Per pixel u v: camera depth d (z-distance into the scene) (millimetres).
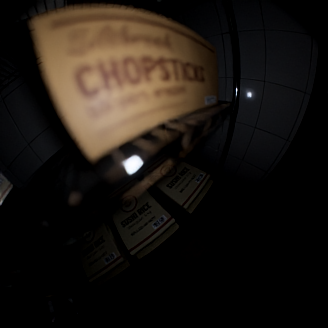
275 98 158
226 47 160
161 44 50
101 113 63
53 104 186
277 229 233
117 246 300
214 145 621
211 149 664
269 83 142
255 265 166
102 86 51
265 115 243
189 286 216
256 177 440
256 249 233
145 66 60
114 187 609
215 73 123
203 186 458
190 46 65
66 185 358
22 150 134
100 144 74
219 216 491
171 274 291
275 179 373
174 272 298
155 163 661
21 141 121
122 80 58
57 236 284
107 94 57
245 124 361
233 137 466
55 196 313
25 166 158
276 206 340
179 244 426
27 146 151
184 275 274
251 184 495
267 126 260
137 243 296
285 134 190
